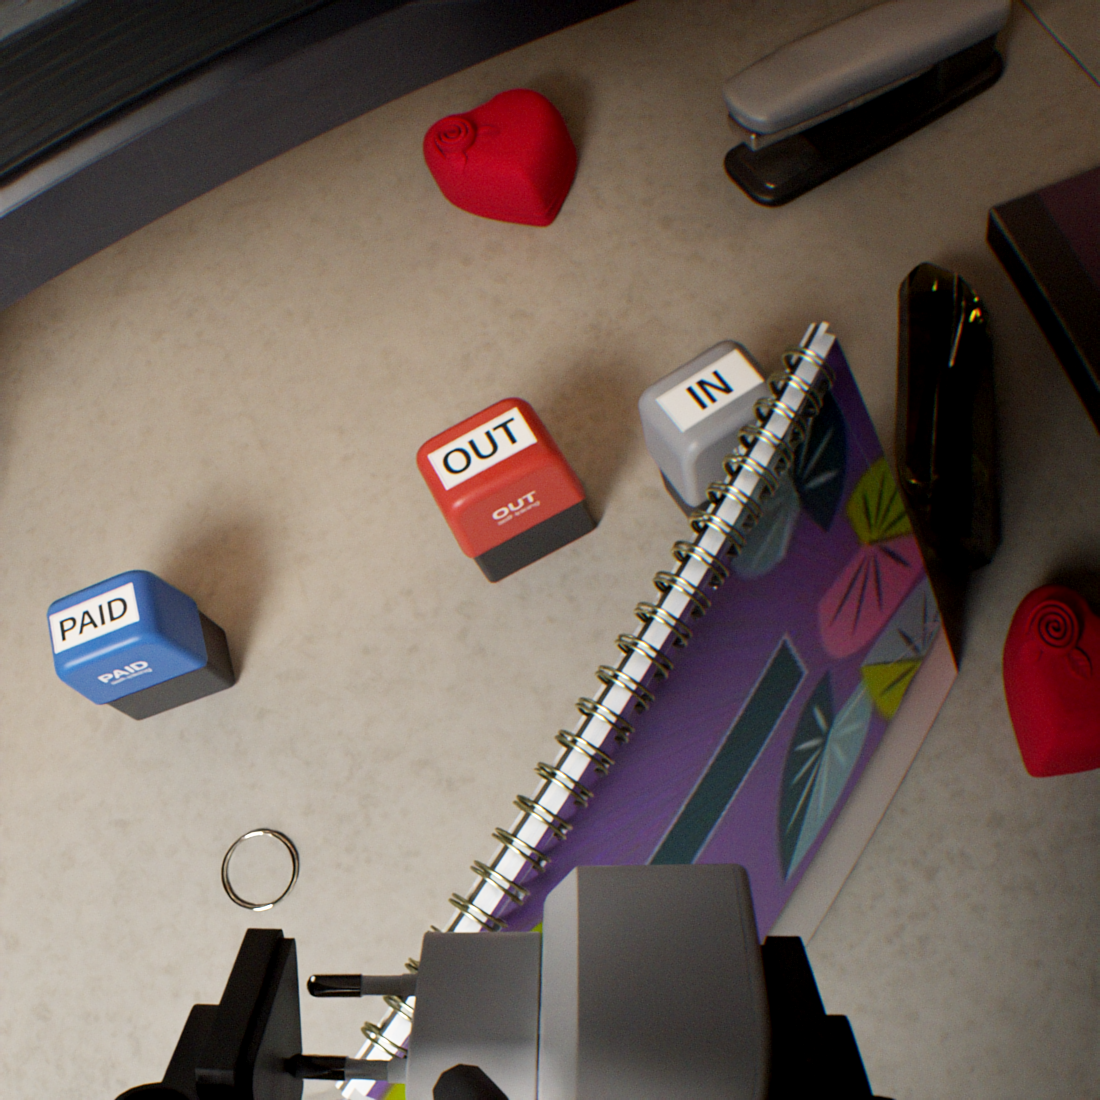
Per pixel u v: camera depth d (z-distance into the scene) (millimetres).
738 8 492
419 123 561
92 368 617
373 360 547
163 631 490
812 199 463
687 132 496
